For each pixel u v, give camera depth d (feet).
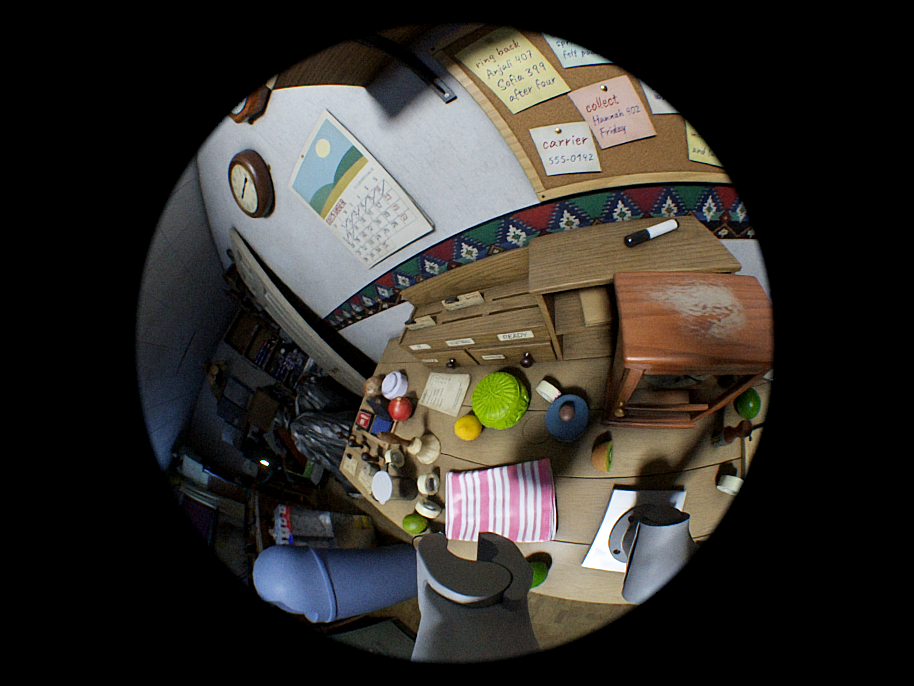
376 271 1.793
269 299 2.524
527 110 0.394
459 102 0.439
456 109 0.480
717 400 0.220
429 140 0.674
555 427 0.910
